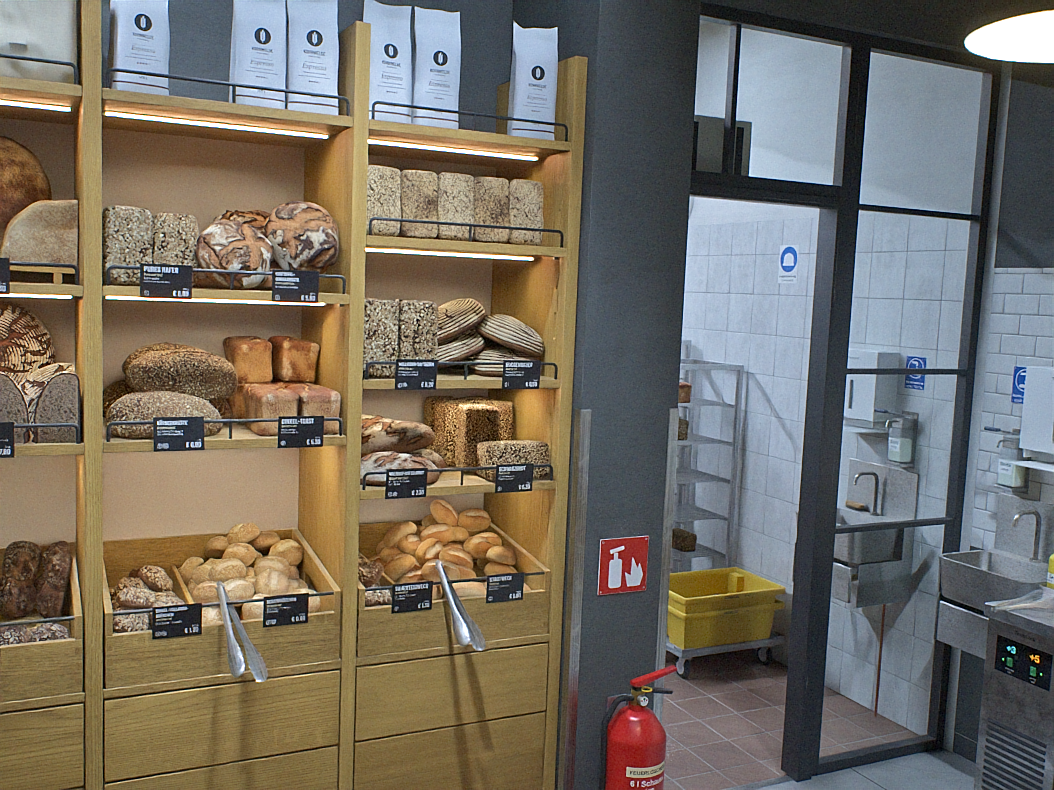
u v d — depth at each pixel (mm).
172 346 2480
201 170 2619
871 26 3557
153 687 2257
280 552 2634
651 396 2706
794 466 4998
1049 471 3526
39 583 2453
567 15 2663
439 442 2814
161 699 2267
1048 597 3204
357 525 2422
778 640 5001
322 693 2431
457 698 2591
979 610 3952
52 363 2391
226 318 2687
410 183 2425
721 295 5512
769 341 5158
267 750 2387
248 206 2680
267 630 2359
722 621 4856
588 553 2673
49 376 2272
